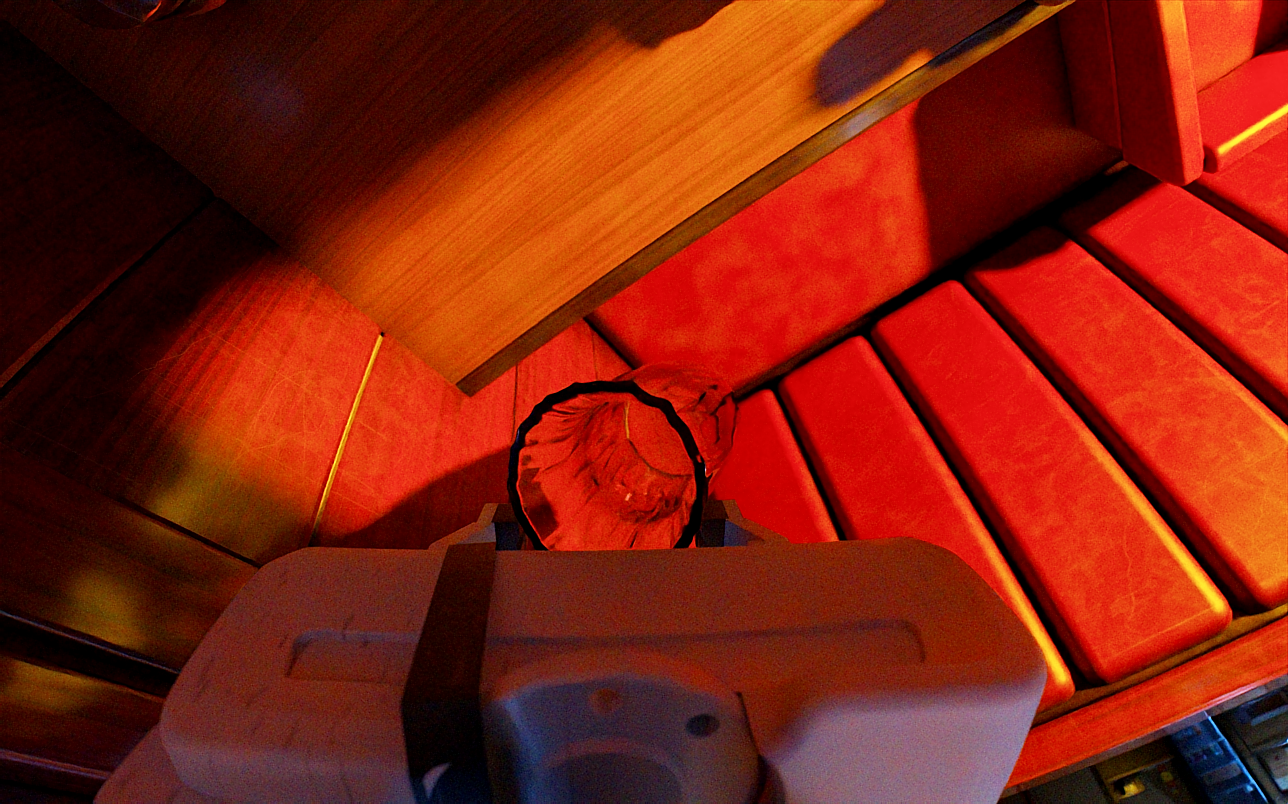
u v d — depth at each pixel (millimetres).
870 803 95
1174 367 528
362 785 87
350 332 357
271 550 236
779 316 797
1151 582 456
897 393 727
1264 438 449
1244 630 411
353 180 316
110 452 193
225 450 239
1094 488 526
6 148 201
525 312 398
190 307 256
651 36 287
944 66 312
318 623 120
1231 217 572
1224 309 521
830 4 283
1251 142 475
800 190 669
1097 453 541
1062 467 555
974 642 109
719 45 294
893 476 668
